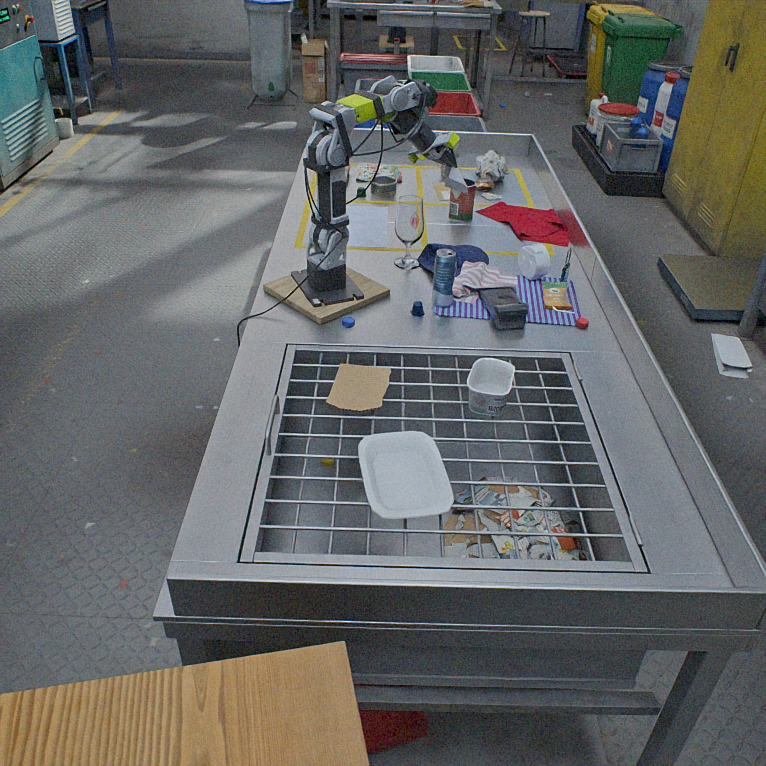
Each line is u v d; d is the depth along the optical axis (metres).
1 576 2.134
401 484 1.226
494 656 1.195
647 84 5.360
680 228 4.470
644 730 1.803
